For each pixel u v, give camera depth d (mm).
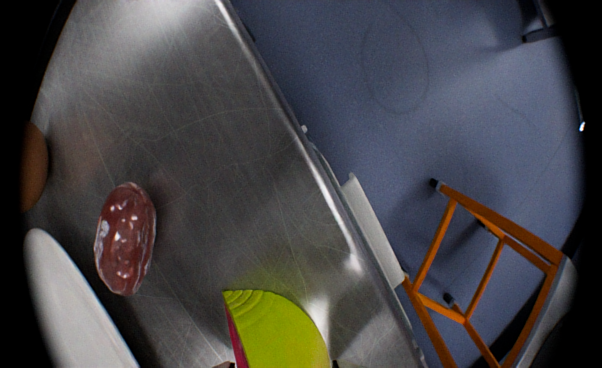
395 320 100
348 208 307
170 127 90
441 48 883
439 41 879
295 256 96
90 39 84
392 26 884
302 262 96
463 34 863
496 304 1068
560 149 897
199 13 82
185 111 88
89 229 100
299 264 96
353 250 95
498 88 888
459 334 1103
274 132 88
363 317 99
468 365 1143
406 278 934
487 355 667
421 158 966
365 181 993
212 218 95
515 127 909
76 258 105
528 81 862
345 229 94
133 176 94
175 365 110
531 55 835
